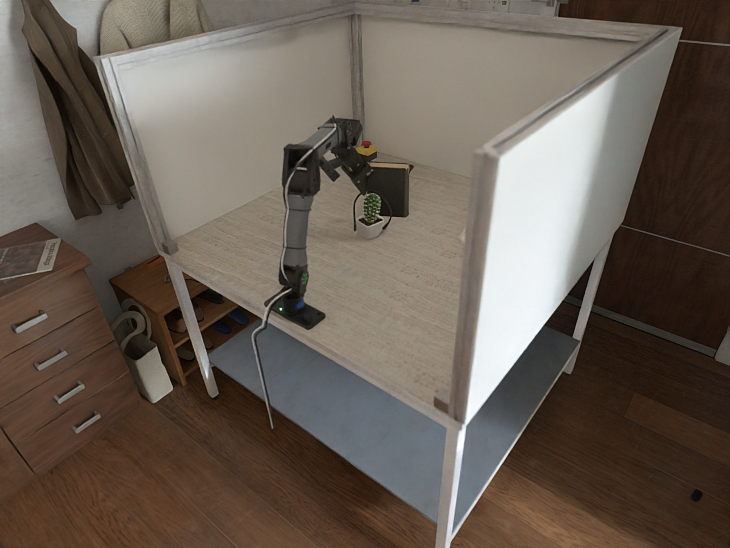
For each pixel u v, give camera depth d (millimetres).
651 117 1545
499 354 1138
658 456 1926
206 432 2090
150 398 2203
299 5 2543
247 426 2107
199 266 1671
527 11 2110
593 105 1027
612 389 2196
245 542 1719
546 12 2055
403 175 1784
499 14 1712
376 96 2247
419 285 1544
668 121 1980
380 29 2071
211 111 1750
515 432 1767
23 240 1797
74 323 1763
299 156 1344
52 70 1681
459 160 2130
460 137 2074
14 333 1615
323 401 1910
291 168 1369
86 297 1765
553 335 2154
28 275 1618
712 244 2094
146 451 2026
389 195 1841
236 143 1881
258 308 1493
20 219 1876
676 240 2176
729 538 1672
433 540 1702
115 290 2243
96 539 1746
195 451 2018
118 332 2306
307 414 1863
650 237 2240
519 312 1145
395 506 1803
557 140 928
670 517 1735
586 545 1670
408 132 2230
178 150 1704
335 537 1721
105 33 1836
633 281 2388
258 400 2217
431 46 1962
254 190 2032
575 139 1013
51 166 1897
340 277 1592
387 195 1843
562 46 1663
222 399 2229
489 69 1858
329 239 1778
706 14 1752
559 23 1599
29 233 1836
